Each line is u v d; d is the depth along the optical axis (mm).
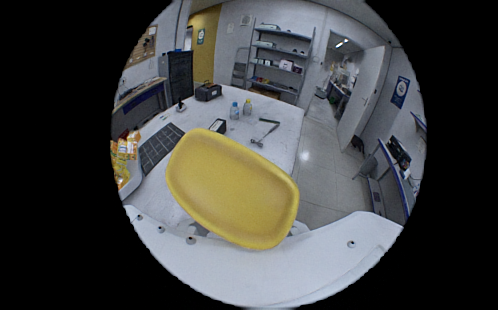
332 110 3683
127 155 177
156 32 714
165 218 200
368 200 1160
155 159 329
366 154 1910
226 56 2524
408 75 628
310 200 1150
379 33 874
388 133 1299
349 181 1422
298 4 1347
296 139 630
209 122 596
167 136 441
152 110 1458
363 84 1487
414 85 523
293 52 1738
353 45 2612
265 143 558
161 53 1123
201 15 1867
